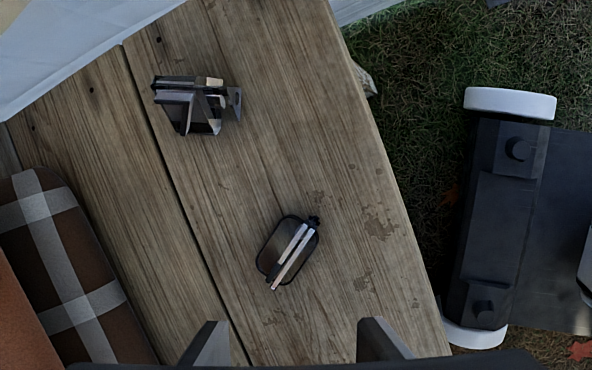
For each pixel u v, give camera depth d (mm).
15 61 460
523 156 681
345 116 254
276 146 270
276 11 251
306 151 266
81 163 317
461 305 811
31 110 321
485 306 770
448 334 855
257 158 276
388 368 67
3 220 276
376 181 258
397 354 97
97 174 314
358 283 276
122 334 306
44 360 230
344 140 258
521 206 753
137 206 310
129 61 286
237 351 315
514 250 774
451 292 835
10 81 505
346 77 249
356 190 263
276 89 262
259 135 272
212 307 311
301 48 252
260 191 280
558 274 780
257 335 307
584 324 785
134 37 281
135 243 318
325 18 244
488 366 66
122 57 287
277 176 275
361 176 260
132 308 335
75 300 293
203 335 113
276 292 294
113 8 436
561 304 790
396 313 274
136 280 327
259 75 263
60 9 390
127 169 305
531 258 788
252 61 262
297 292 289
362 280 275
